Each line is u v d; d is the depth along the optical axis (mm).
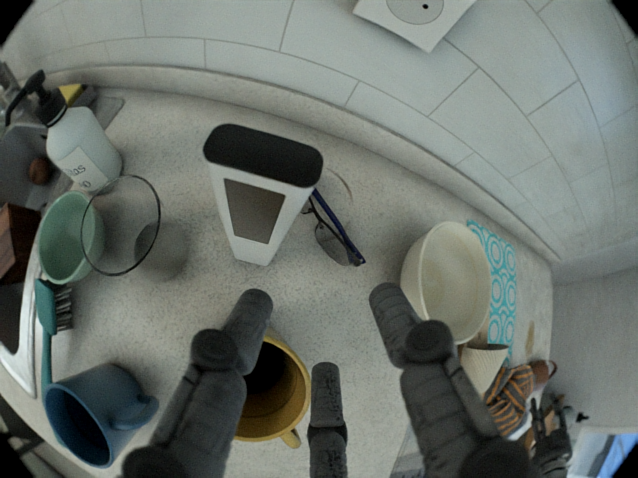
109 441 58
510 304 356
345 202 279
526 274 418
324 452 61
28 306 94
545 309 442
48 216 110
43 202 241
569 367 507
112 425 70
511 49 107
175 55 181
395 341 62
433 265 293
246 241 142
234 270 216
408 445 214
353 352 232
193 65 202
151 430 131
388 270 274
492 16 87
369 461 194
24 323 82
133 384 133
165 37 151
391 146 298
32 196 221
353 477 180
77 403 77
